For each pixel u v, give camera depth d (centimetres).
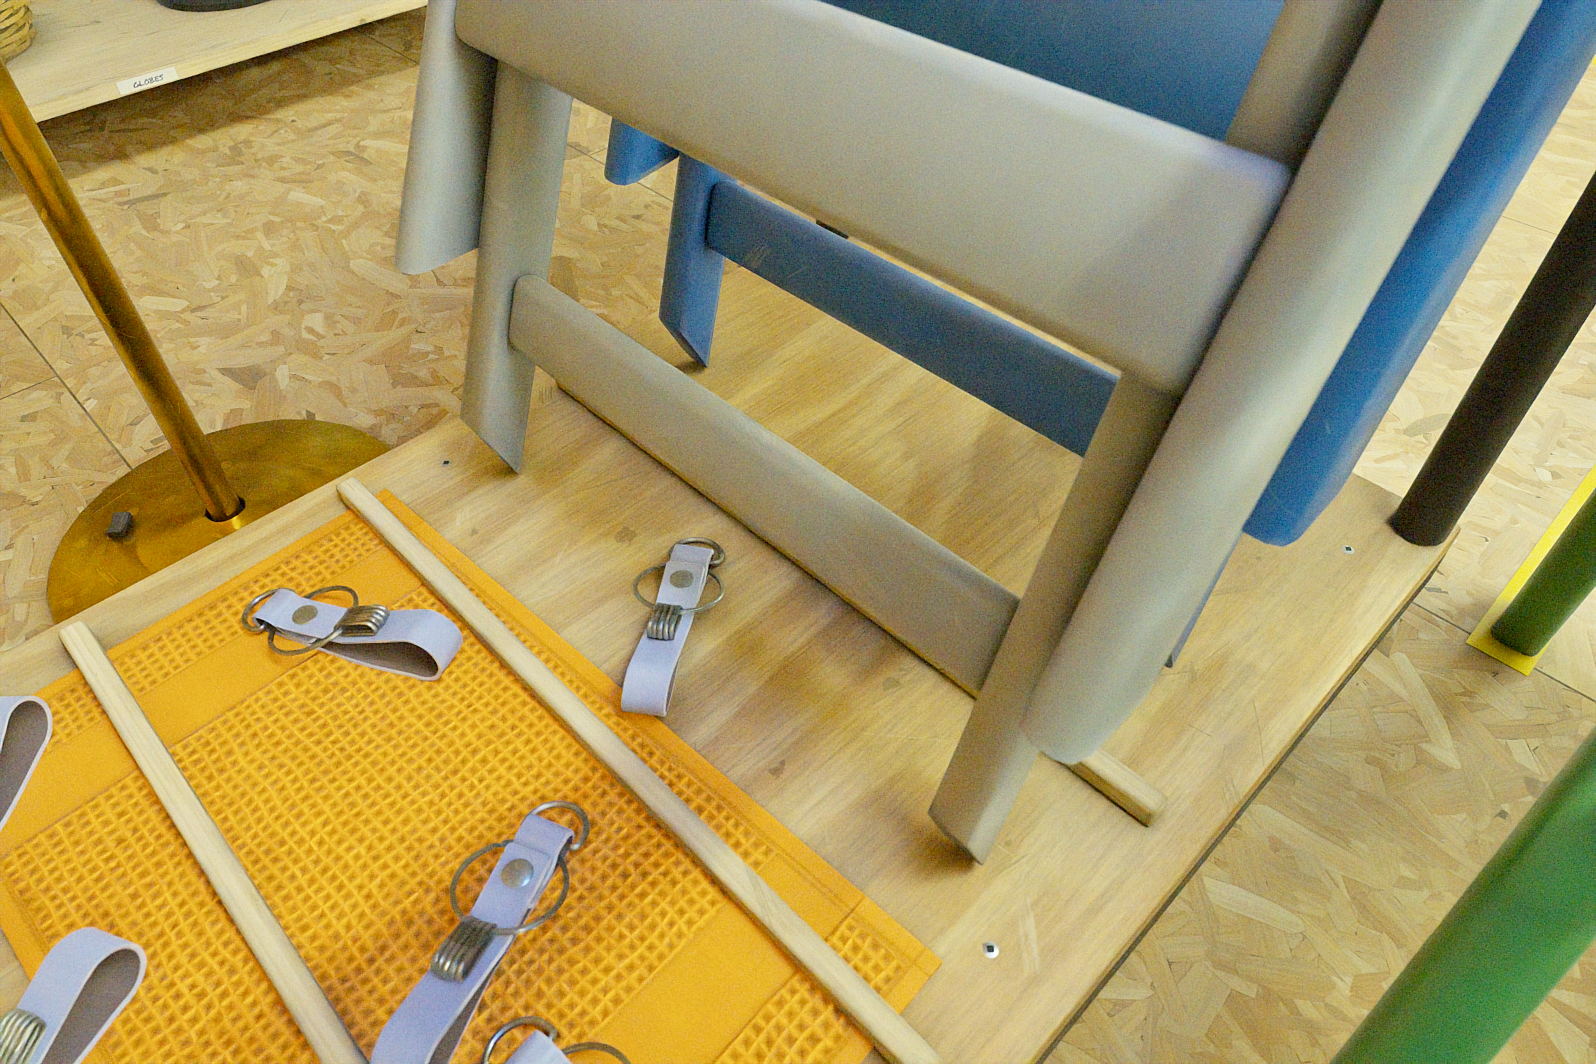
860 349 67.0
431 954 39.9
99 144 127.1
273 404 91.3
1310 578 52.9
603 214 113.5
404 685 48.7
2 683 49.5
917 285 50.0
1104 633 29.6
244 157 124.1
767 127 34.9
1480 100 24.6
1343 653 49.6
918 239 31.7
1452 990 28.9
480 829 43.5
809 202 34.3
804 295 55.0
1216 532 28.1
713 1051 37.3
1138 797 43.1
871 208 32.7
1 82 54.7
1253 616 51.2
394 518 55.2
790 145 34.4
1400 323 33.3
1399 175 23.6
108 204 116.6
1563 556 61.5
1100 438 31.3
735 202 56.5
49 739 46.8
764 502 42.7
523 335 51.7
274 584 53.2
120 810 44.4
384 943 40.2
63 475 85.2
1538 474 82.8
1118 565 29.1
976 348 48.4
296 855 42.8
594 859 42.5
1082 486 32.0
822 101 33.3
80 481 84.7
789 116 34.2
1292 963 56.4
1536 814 28.7
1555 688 68.5
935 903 41.3
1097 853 42.7
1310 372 26.4
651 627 47.8
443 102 47.2
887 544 38.8
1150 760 45.7
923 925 40.7
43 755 46.3
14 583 77.0
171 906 41.4
